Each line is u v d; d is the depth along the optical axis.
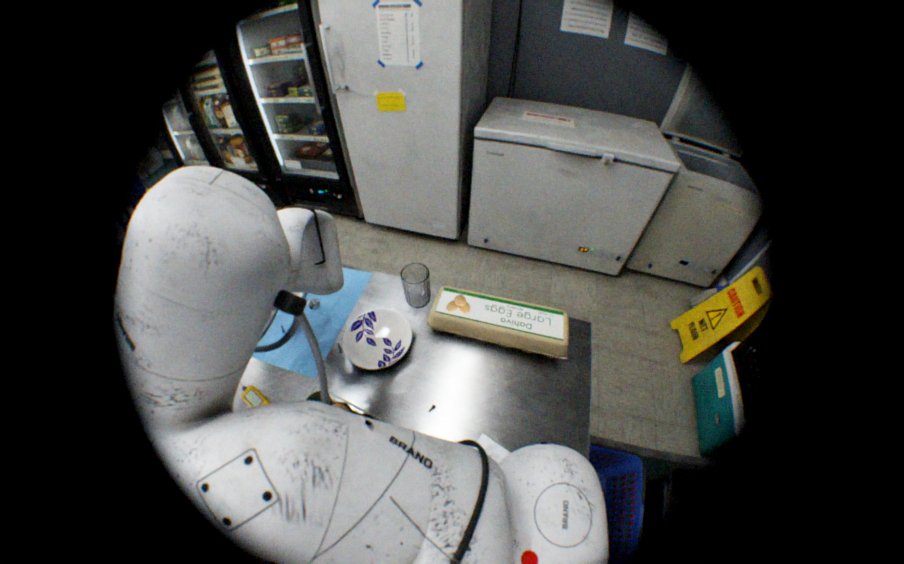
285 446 0.117
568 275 1.979
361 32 1.265
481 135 1.524
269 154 2.010
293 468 0.112
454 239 2.228
